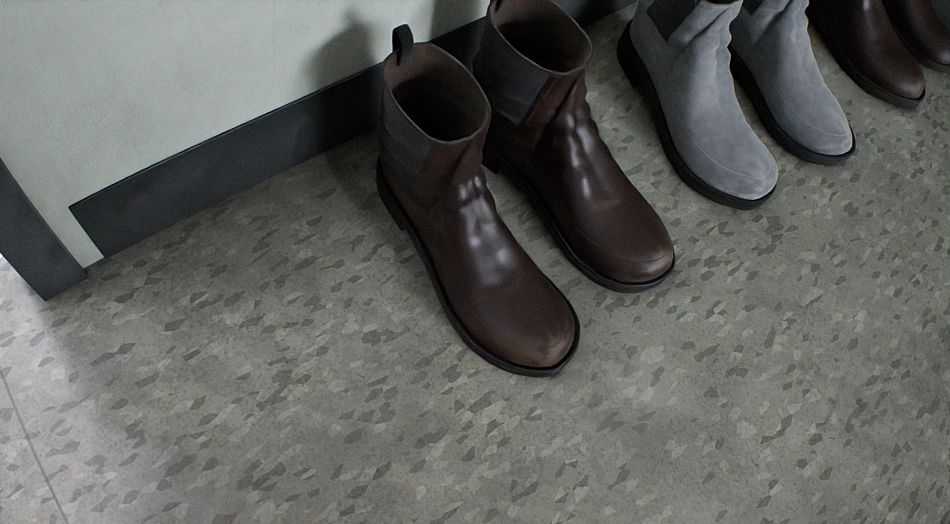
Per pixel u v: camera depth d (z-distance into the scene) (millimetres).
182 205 664
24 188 516
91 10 432
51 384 595
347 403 626
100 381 603
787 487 646
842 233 788
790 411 681
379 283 682
